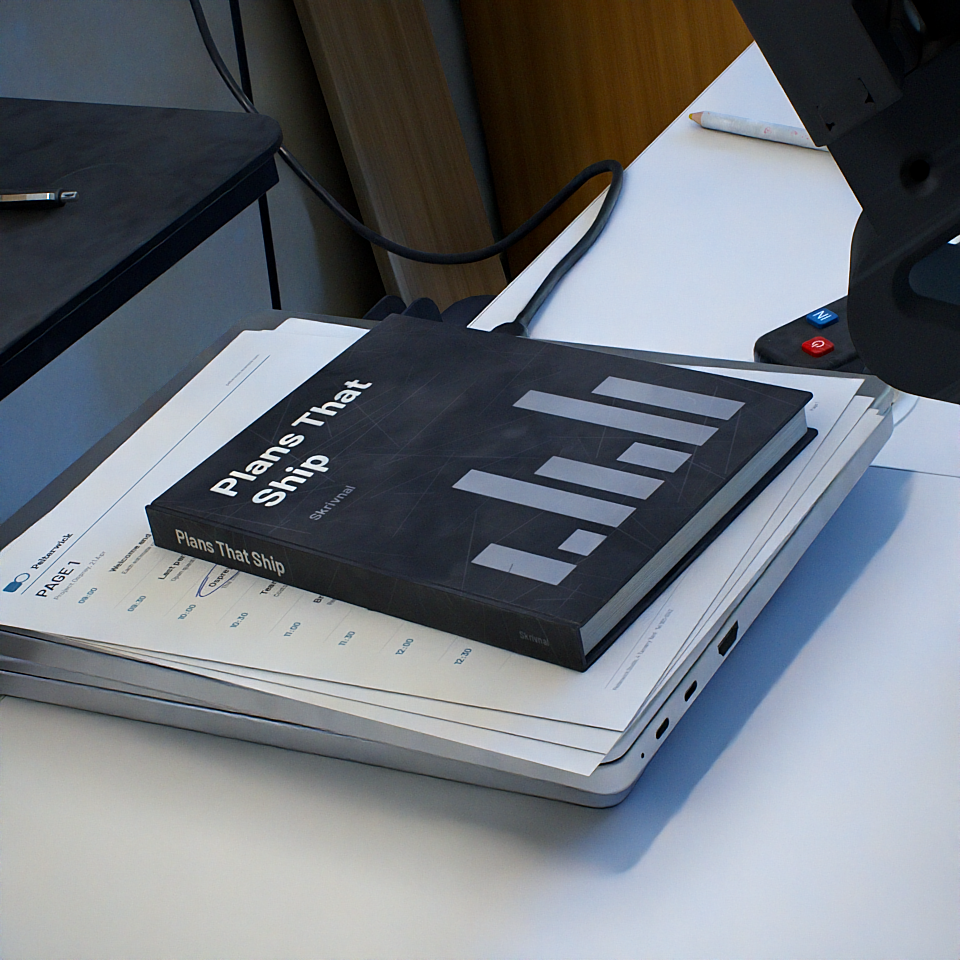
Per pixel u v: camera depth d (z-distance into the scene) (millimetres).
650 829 786
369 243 2240
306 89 2156
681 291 1145
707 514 834
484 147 2492
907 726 802
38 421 1915
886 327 265
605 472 856
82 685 908
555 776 776
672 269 1167
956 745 789
